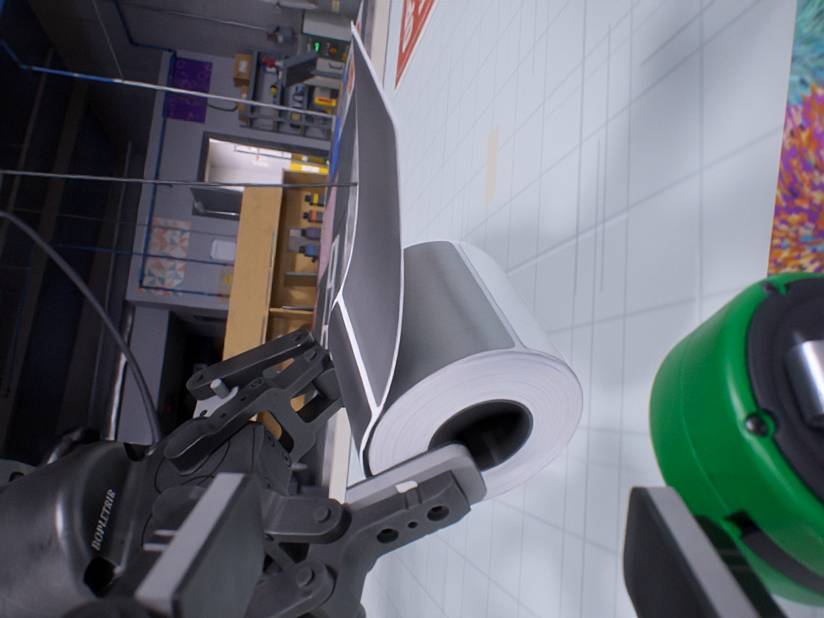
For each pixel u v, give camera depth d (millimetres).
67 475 206
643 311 268
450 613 475
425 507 177
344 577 172
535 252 391
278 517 187
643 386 262
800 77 194
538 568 339
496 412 211
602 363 297
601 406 294
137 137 10469
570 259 342
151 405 2569
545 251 376
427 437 182
